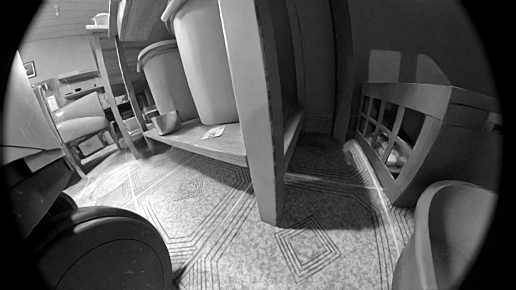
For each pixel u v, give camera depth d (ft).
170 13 0.441
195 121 1.279
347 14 0.600
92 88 3.431
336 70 1.004
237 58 0.248
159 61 0.995
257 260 0.419
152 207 0.754
